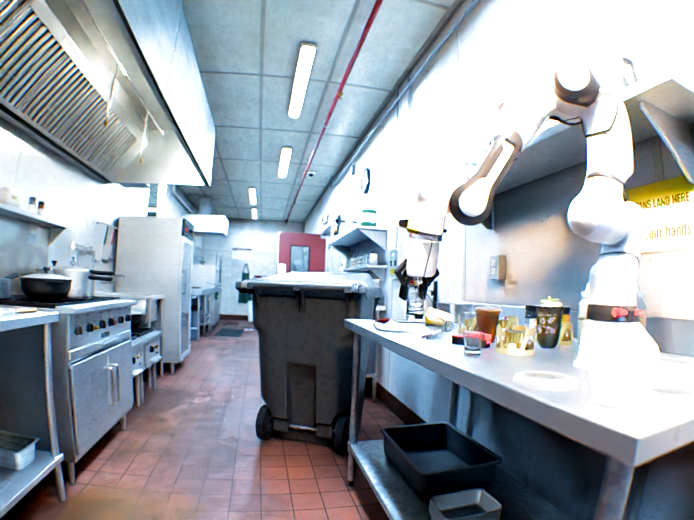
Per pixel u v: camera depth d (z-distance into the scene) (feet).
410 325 5.414
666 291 2.771
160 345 12.364
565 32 3.889
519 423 4.830
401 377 9.550
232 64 9.239
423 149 8.674
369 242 13.129
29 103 5.652
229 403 10.125
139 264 12.483
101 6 5.136
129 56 6.886
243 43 8.287
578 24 3.639
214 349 18.424
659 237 2.858
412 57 8.749
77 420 4.849
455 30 6.850
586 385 1.860
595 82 2.167
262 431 7.437
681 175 2.585
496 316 3.627
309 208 29.039
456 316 5.819
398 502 4.119
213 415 9.030
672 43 2.438
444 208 3.007
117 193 12.201
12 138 5.878
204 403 9.912
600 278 2.322
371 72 9.634
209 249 33.674
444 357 2.867
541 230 4.664
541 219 4.663
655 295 2.902
